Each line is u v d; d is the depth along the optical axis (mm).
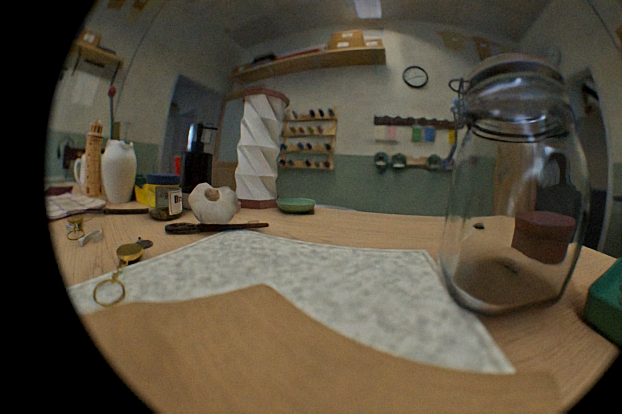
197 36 1236
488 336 52
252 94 335
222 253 127
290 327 61
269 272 118
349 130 1832
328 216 352
